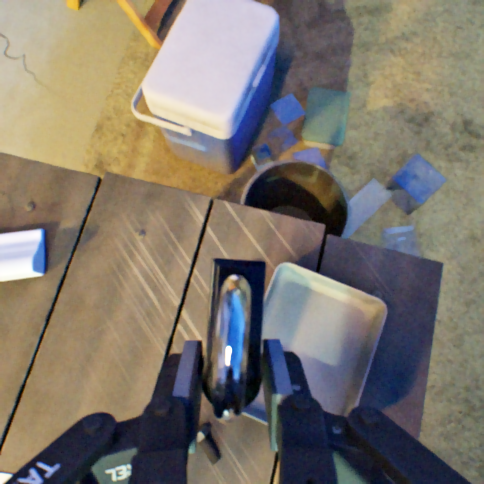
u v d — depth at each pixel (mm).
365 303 361
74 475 90
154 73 940
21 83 1328
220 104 918
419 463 91
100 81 1326
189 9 983
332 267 377
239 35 964
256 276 127
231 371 86
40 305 371
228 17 977
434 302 369
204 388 127
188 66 943
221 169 1202
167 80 935
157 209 392
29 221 391
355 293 352
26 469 89
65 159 1258
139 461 85
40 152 1265
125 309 369
